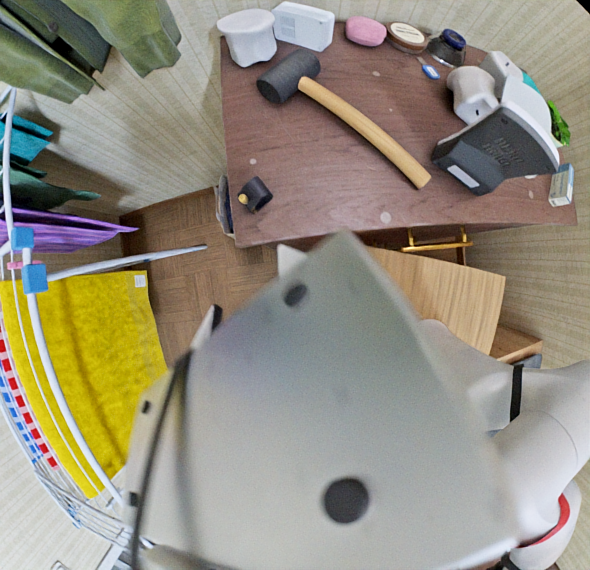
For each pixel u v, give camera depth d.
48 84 0.111
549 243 0.437
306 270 0.052
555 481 0.064
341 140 0.249
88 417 0.350
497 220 0.246
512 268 0.640
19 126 0.161
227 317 1.119
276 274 1.078
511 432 0.133
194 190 0.982
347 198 0.259
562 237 0.376
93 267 0.378
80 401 0.341
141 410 0.074
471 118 0.212
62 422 0.276
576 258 0.332
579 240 0.309
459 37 0.158
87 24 0.070
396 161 0.232
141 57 0.144
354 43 0.221
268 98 0.238
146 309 0.666
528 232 0.525
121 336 0.524
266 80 0.201
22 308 0.244
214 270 1.093
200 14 0.170
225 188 0.855
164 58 0.158
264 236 0.271
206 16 0.177
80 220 0.378
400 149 0.222
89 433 0.335
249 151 0.258
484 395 0.209
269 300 0.056
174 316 1.137
